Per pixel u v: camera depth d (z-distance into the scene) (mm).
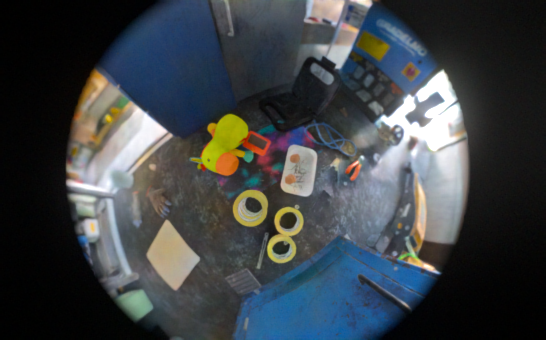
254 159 481
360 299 103
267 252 382
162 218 404
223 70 341
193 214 418
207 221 412
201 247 379
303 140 507
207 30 178
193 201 433
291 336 93
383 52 236
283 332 108
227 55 293
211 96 418
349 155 483
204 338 200
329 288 177
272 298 235
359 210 420
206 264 359
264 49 333
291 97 527
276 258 345
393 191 438
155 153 499
